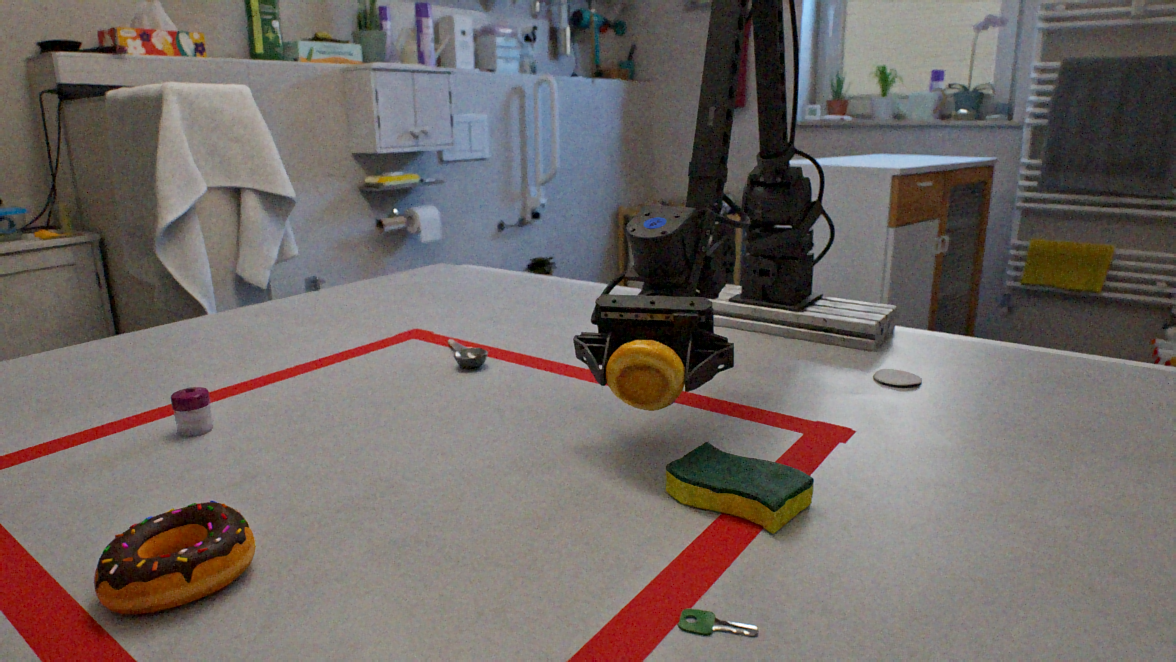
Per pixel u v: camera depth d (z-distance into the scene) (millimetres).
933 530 564
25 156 1776
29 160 1784
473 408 825
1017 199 2817
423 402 845
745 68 3398
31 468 686
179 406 745
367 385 902
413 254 2621
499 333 1116
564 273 3366
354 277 2428
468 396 861
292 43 2208
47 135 1629
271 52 2124
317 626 466
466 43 2764
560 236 3302
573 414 804
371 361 993
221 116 1406
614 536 566
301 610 482
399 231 2554
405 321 1191
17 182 1770
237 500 626
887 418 778
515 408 823
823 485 639
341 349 1048
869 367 938
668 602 486
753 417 787
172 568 473
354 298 1354
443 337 1099
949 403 815
